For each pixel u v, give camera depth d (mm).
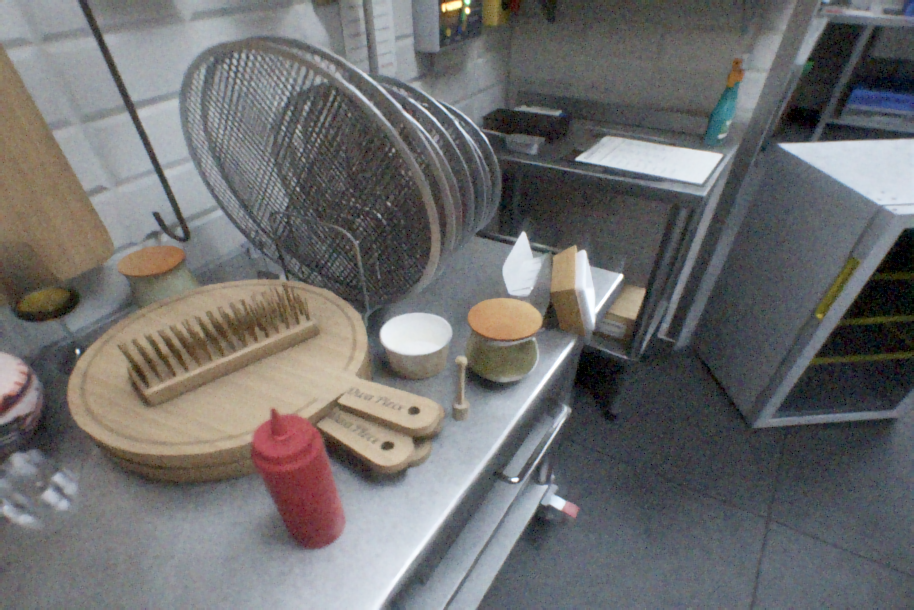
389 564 490
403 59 1147
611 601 1251
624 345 1538
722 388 1812
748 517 1424
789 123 4101
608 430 1667
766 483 1509
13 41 588
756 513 1433
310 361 626
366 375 661
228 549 502
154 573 484
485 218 852
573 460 1576
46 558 496
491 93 1522
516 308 649
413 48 1161
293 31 887
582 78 1471
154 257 751
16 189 608
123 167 739
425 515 530
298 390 587
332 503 471
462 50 1320
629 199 1626
